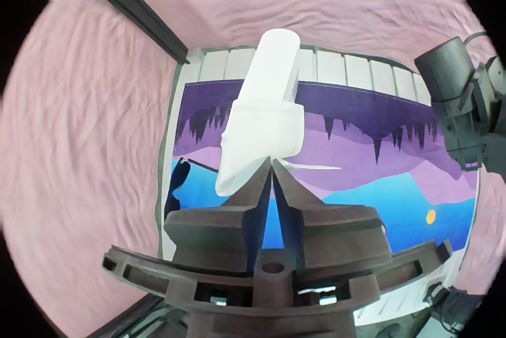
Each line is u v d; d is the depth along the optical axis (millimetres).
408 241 255
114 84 202
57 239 112
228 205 75
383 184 275
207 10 219
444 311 106
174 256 57
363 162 284
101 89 178
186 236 54
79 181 163
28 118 68
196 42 328
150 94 295
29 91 58
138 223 298
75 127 150
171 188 302
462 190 224
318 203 72
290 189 84
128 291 227
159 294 51
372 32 215
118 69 201
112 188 229
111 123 216
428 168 254
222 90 336
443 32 115
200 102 343
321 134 300
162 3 190
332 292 57
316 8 203
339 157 293
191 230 52
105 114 199
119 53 191
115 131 229
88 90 155
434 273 226
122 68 209
